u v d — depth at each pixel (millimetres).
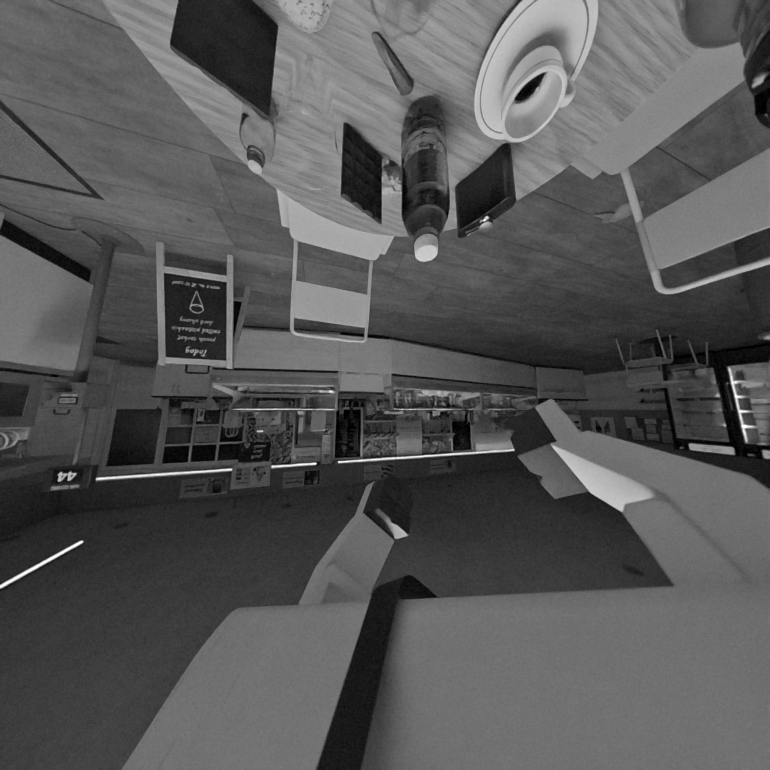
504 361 4721
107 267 1379
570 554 2957
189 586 2412
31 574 2580
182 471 4946
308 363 2915
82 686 1543
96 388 1283
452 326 2924
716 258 1597
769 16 93
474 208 348
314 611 50
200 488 4696
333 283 1926
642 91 268
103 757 1230
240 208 1206
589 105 280
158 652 1759
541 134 310
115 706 1440
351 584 69
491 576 2565
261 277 1840
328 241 858
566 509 4283
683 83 440
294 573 2605
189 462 5076
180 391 4618
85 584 2436
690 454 4677
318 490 5250
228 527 3609
